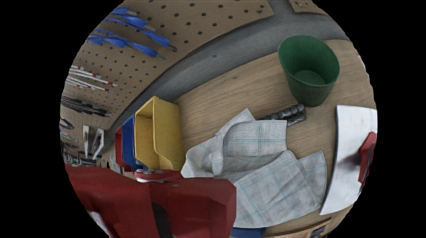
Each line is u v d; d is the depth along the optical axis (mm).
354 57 101
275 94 211
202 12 119
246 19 137
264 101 220
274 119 178
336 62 88
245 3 106
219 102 267
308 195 139
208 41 188
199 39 169
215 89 278
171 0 86
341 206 87
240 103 243
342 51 128
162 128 262
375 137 53
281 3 100
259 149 194
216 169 165
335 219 85
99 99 226
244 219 158
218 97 271
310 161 161
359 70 99
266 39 190
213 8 115
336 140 139
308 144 169
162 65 205
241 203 167
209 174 195
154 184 62
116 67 166
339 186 110
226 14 127
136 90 251
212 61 239
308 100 149
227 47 207
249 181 181
